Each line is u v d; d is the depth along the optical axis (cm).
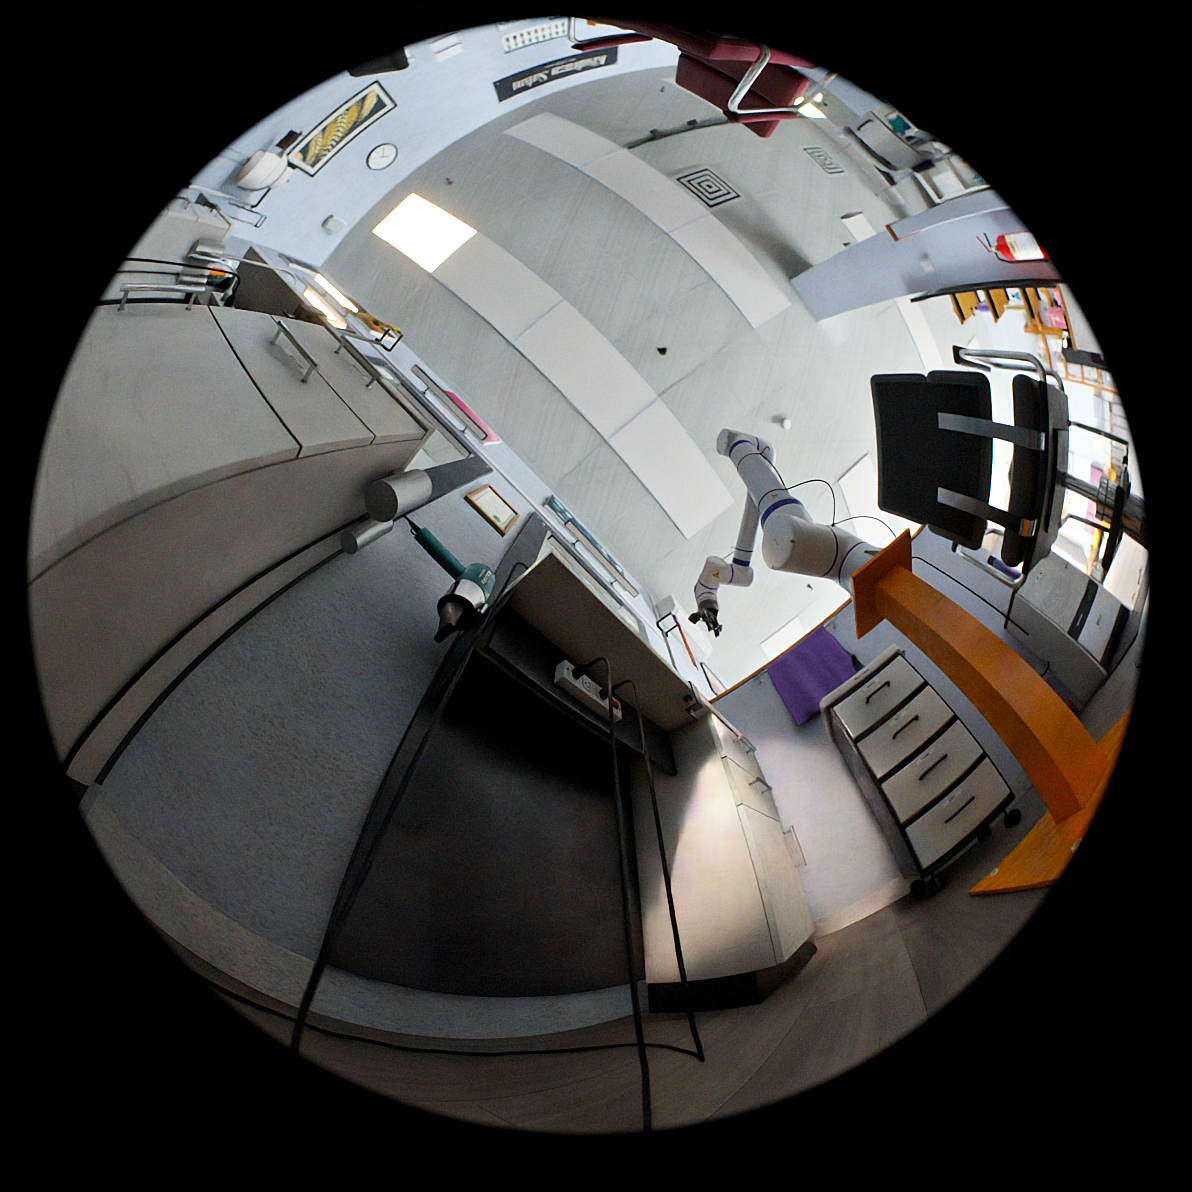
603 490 269.4
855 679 82.1
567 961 27.5
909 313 147.2
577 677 63.4
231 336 14.6
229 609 24.5
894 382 46.5
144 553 7.1
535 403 235.5
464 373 220.8
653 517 280.0
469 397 230.7
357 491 44.2
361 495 46.9
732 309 191.1
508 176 120.9
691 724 86.0
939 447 41.1
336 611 49.8
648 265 176.6
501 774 54.7
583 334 208.2
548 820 54.0
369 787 34.6
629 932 17.4
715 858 49.0
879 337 176.0
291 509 28.4
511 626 63.7
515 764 59.4
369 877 22.2
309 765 28.7
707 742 77.2
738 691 167.3
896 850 39.3
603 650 73.8
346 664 45.5
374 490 44.6
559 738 76.3
